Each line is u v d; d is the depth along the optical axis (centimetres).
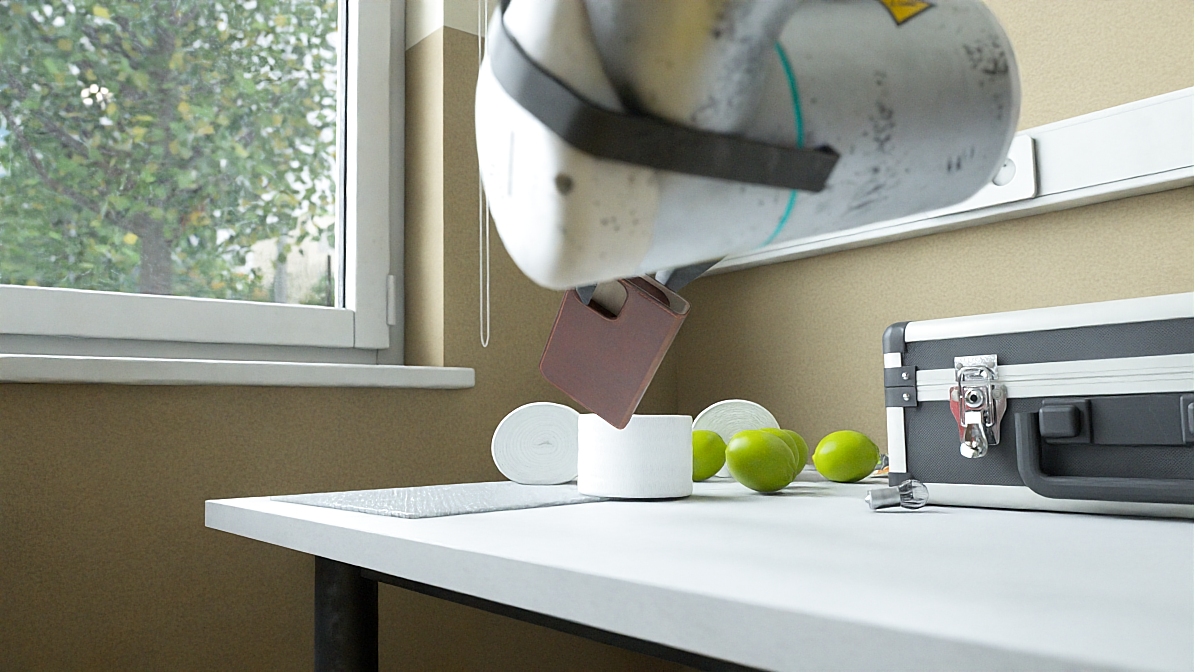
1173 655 26.2
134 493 112.1
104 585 109.1
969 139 36.2
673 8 26.8
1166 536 51.5
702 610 37.9
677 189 31.1
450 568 53.8
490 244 148.9
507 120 32.8
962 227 128.7
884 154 34.6
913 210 38.7
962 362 69.8
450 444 141.1
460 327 144.0
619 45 28.1
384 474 133.6
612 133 28.7
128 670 109.9
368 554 62.4
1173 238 108.4
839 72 33.1
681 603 38.9
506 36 30.4
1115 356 61.7
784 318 154.1
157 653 112.2
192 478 116.6
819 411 147.7
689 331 171.6
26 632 103.5
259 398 122.9
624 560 47.1
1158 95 110.3
